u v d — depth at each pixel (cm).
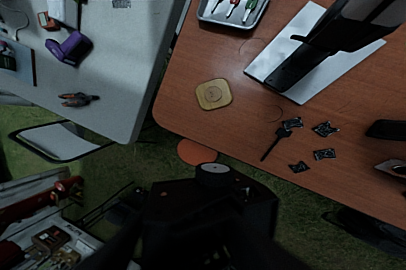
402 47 20.7
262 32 24.8
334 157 28.4
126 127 42.9
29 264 205.6
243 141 33.4
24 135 58.8
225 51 27.6
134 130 43.6
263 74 26.4
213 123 34.0
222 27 26.3
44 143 60.1
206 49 28.5
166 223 5.6
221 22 24.5
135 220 6.6
